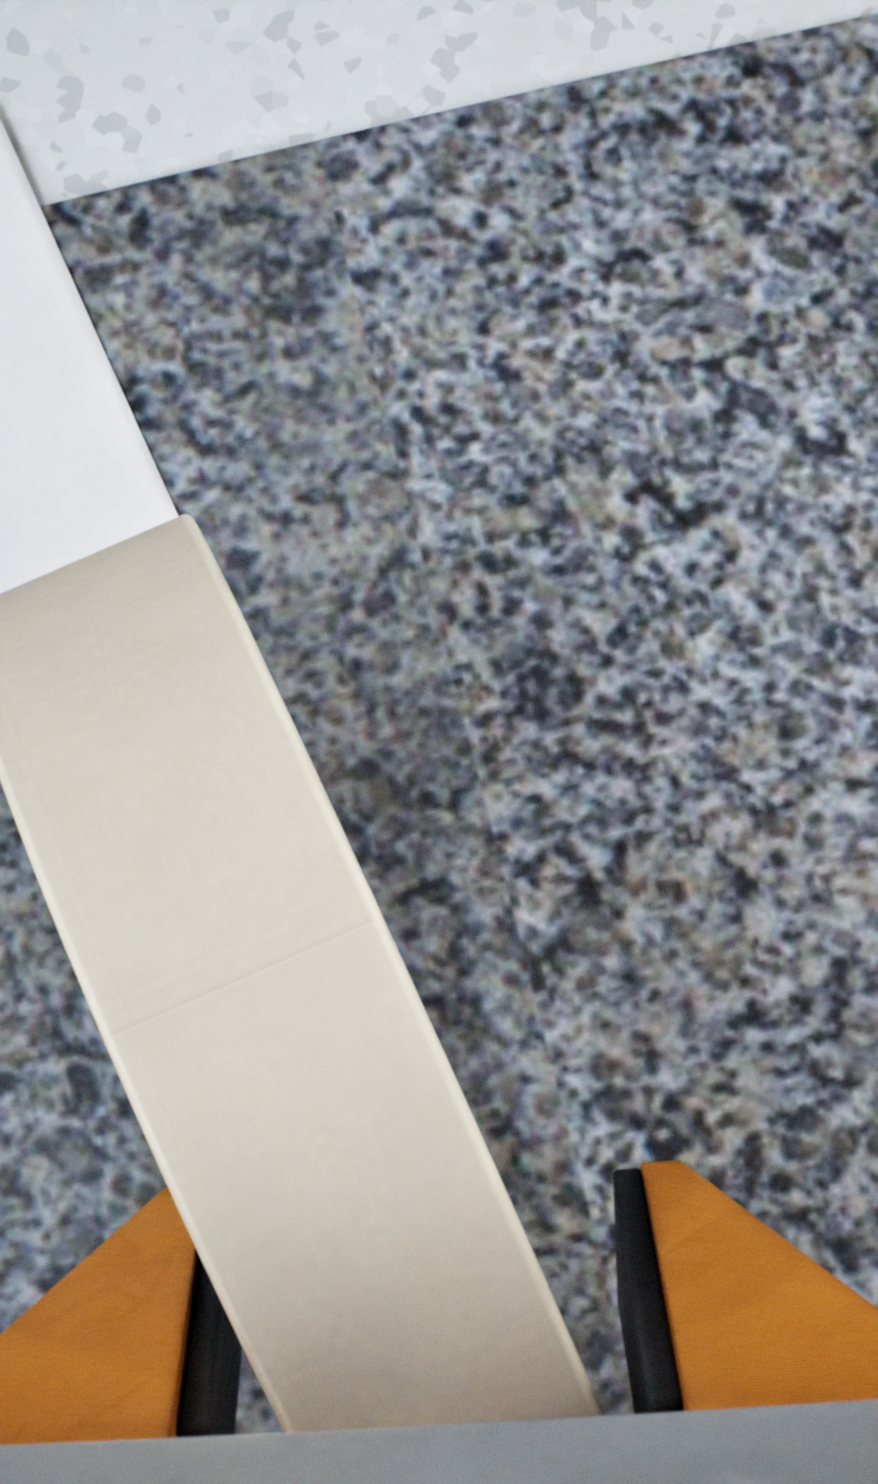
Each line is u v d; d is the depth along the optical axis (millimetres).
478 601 267
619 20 279
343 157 276
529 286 273
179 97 278
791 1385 175
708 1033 258
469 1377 179
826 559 267
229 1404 194
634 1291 191
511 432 270
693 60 277
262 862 179
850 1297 186
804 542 267
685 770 263
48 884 180
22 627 198
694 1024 259
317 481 269
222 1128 175
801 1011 259
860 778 263
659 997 259
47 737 187
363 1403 179
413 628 266
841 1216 255
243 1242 175
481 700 265
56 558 268
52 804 184
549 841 262
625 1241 198
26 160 277
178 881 179
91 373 272
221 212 275
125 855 181
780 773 263
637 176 275
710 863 261
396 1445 136
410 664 266
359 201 275
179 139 278
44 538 268
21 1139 258
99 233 275
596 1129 257
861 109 276
